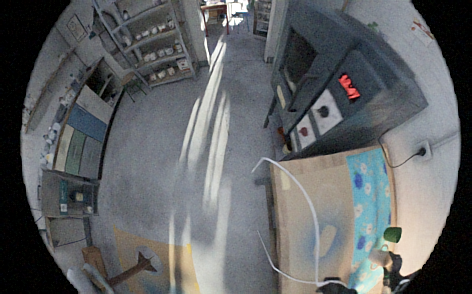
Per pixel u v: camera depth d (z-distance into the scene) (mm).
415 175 196
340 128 293
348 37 153
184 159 1292
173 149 1331
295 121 529
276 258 737
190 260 892
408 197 214
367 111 201
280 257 275
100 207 981
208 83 1686
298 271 245
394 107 170
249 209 1118
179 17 972
